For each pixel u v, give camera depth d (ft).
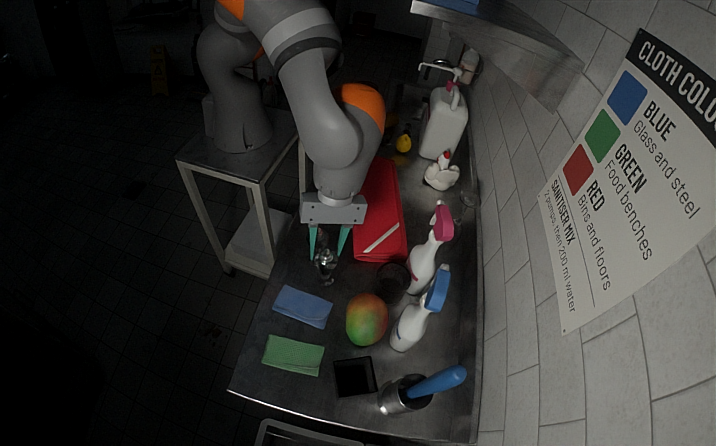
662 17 0.643
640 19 0.787
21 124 7.555
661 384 0.540
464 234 2.886
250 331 2.105
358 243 2.613
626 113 0.933
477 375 1.801
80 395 2.930
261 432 3.138
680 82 0.601
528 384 1.292
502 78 2.759
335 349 2.126
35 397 1.980
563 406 0.971
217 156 3.144
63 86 9.604
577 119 1.376
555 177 1.511
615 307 0.881
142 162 6.954
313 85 1.383
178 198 6.393
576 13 1.353
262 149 3.297
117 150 7.133
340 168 1.580
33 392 1.965
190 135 7.837
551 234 1.453
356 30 14.150
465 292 2.456
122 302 4.643
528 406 1.214
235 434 3.755
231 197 6.632
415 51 14.145
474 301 2.207
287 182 7.143
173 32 8.112
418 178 3.391
